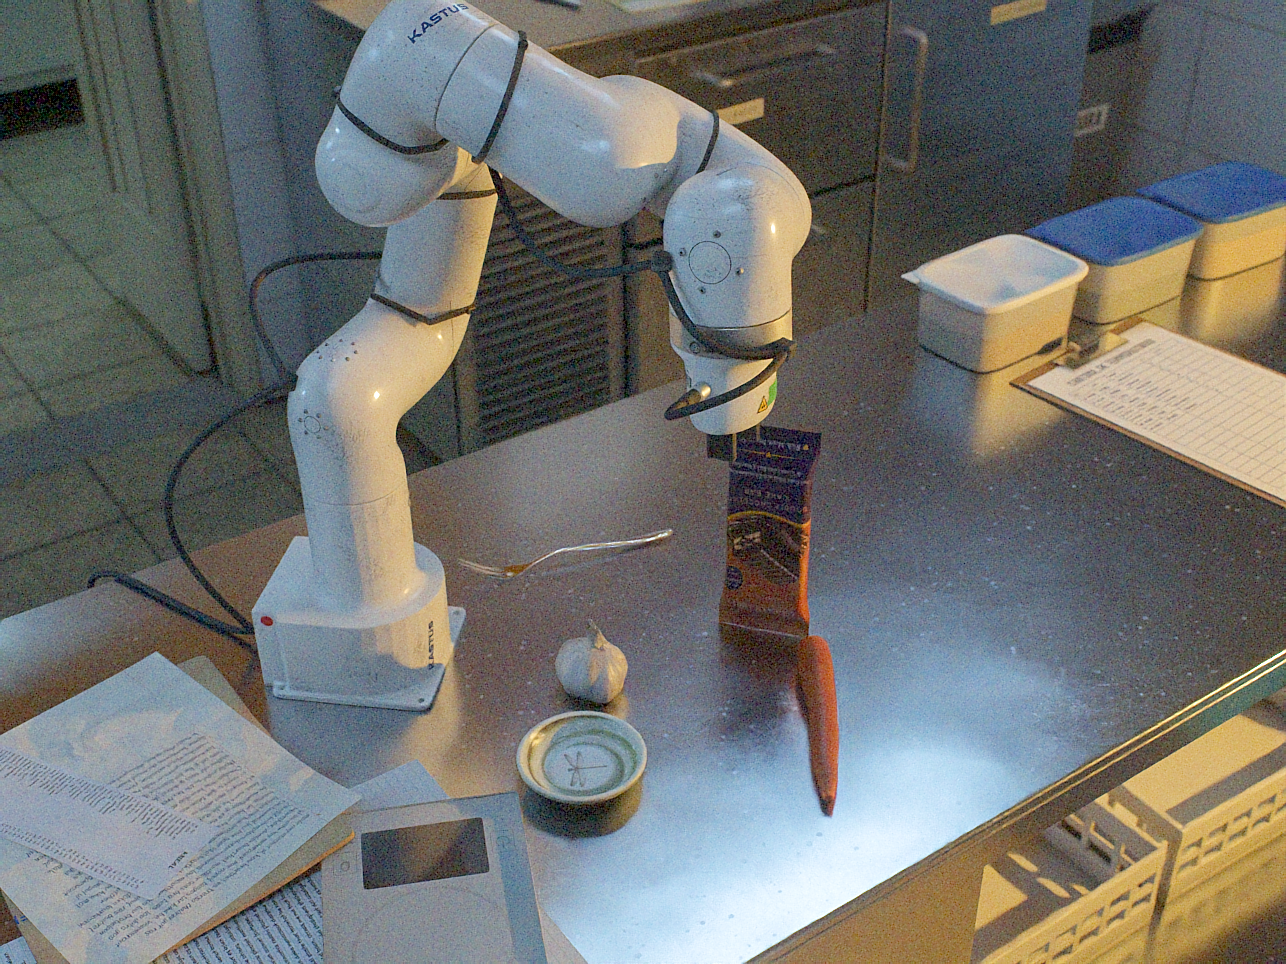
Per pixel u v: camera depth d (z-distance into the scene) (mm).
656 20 2623
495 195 1166
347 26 2652
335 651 1230
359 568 1211
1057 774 1180
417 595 1249
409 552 1239
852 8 2853
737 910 1073
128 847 1118
